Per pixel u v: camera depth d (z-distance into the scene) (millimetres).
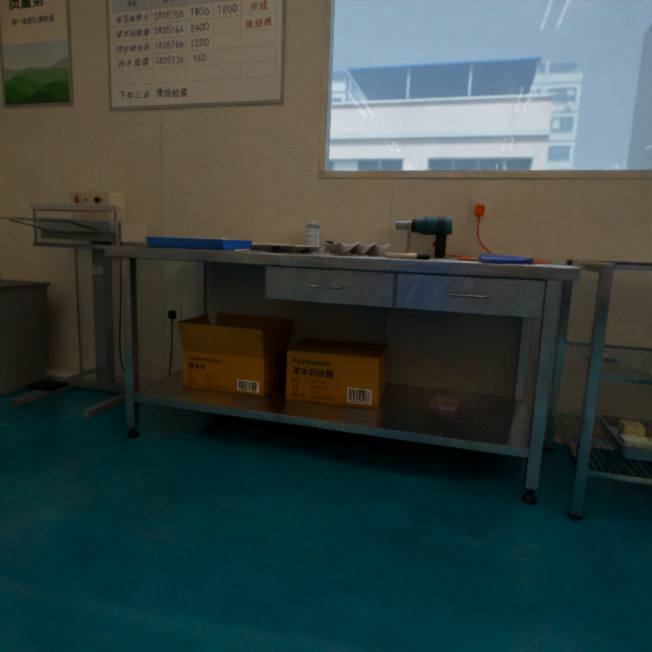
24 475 1635
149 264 2560
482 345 2156
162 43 2359
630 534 1425
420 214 2149
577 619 1087
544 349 1497
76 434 1984
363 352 1918
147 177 2491
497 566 1258
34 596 1094
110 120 2503
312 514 1466
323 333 2351
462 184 2084
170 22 2333
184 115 2388
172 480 1639
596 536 1408
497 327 2128
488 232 2083
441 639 1017
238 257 1689
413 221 2004
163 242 1967
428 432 1660
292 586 1157
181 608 1075
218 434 2039
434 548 1323
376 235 2215
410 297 1586
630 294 1970
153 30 2362
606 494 1656
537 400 1524
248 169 2337
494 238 2080
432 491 1632
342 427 1718
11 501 1475
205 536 1338
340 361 1875
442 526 1429
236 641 992
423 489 1643
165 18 2337
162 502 1501
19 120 2655
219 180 2386
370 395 1868
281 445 1953
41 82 2576
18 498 1493
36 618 1032
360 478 1703
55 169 2636
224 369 1993
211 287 2480
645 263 1558
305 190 2275
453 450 1968
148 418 2189
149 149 2465
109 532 1339
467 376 2193
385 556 1281
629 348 1885
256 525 1399
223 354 1984
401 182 2152
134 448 1874
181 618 1047
